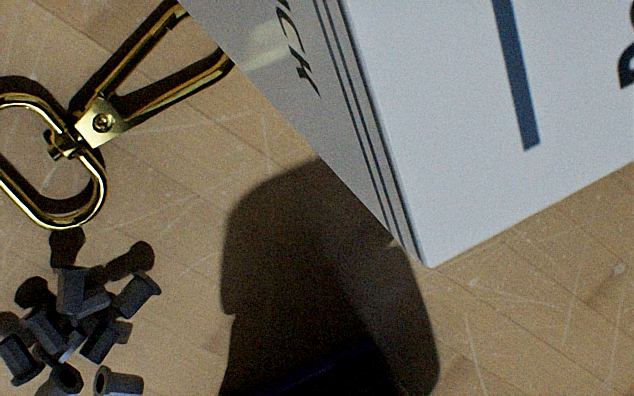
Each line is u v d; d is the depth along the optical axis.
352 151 0.147
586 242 0.387
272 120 0.311
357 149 0.143
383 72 0.124
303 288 0.345
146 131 0.297
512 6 0.127
